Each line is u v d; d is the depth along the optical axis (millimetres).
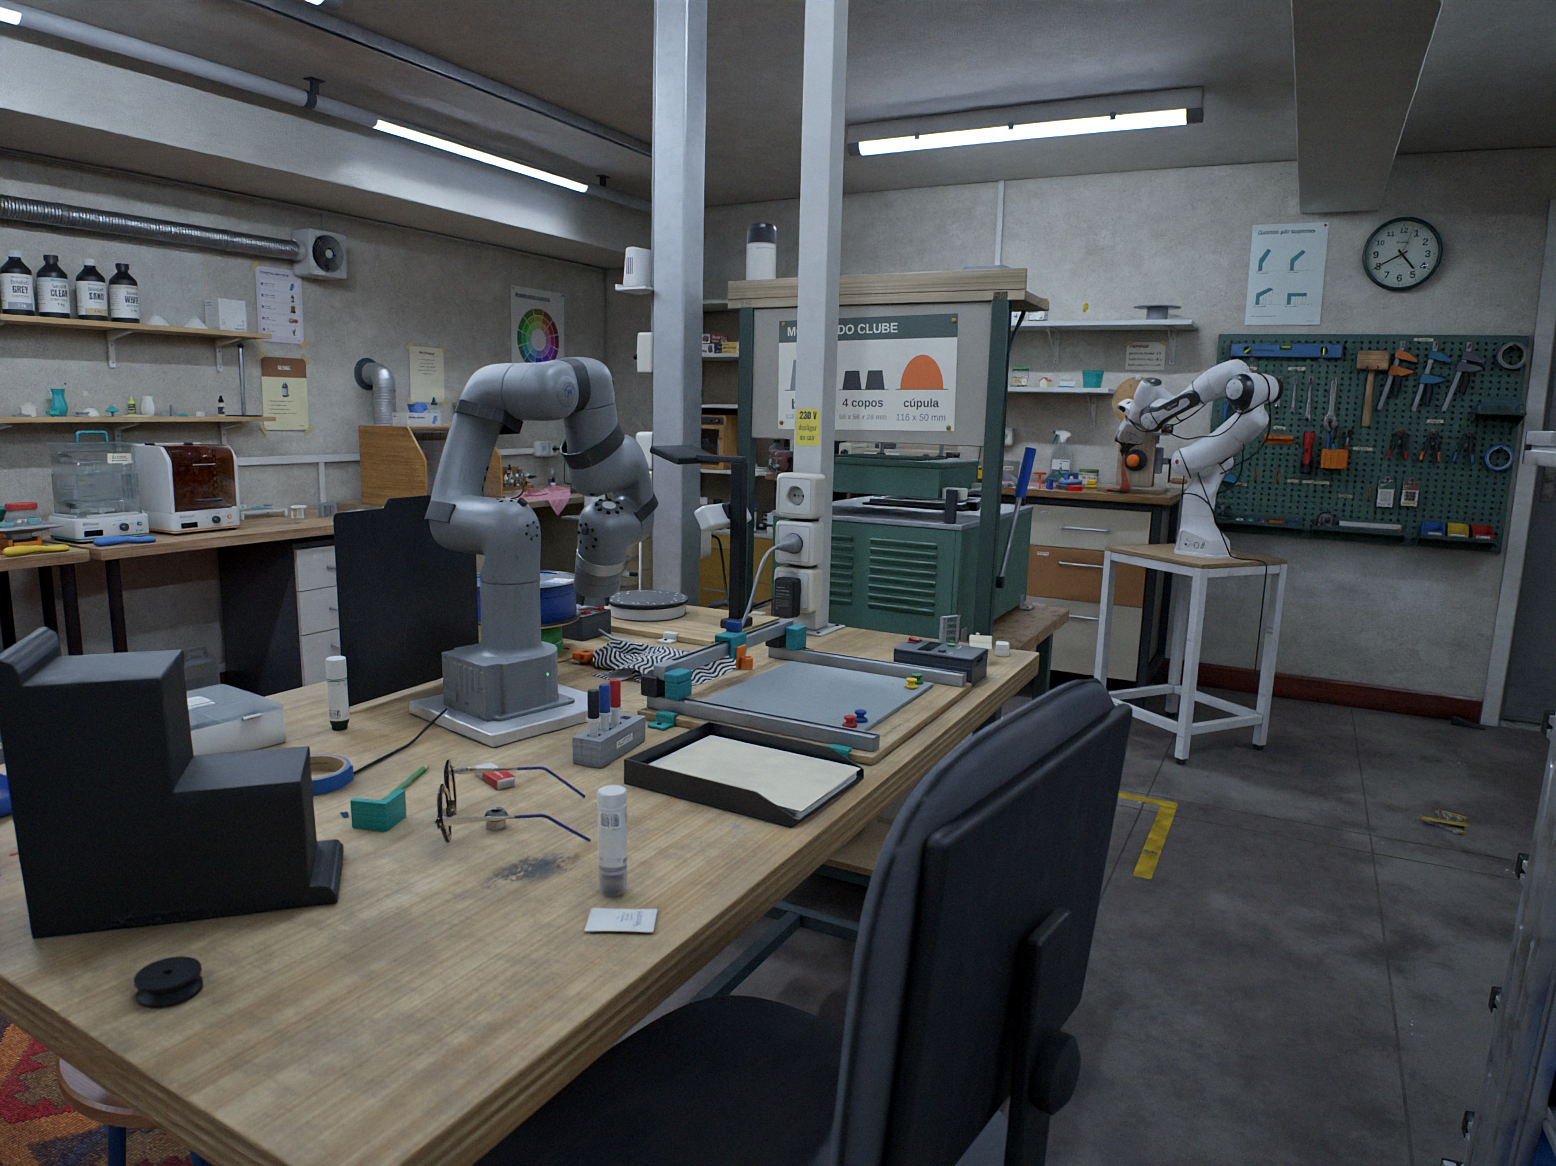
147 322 3389
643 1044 1078
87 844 745
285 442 4024
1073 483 4065
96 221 3188
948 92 3335
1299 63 2336
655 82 2053
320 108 3303
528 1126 940
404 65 3152
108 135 2890
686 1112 965
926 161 4262
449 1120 573
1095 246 4403
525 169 4190
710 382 5463
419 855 923
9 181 3017
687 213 2061
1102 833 835
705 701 1341
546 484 5469
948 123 3572
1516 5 2383
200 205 3588
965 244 4685
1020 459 4710
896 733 1287
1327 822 2915
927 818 575
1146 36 2764
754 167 4451
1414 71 2331
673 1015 1144
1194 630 3317
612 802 838
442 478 1344
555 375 1319
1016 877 668
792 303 2070
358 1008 680
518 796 1074
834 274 1835
